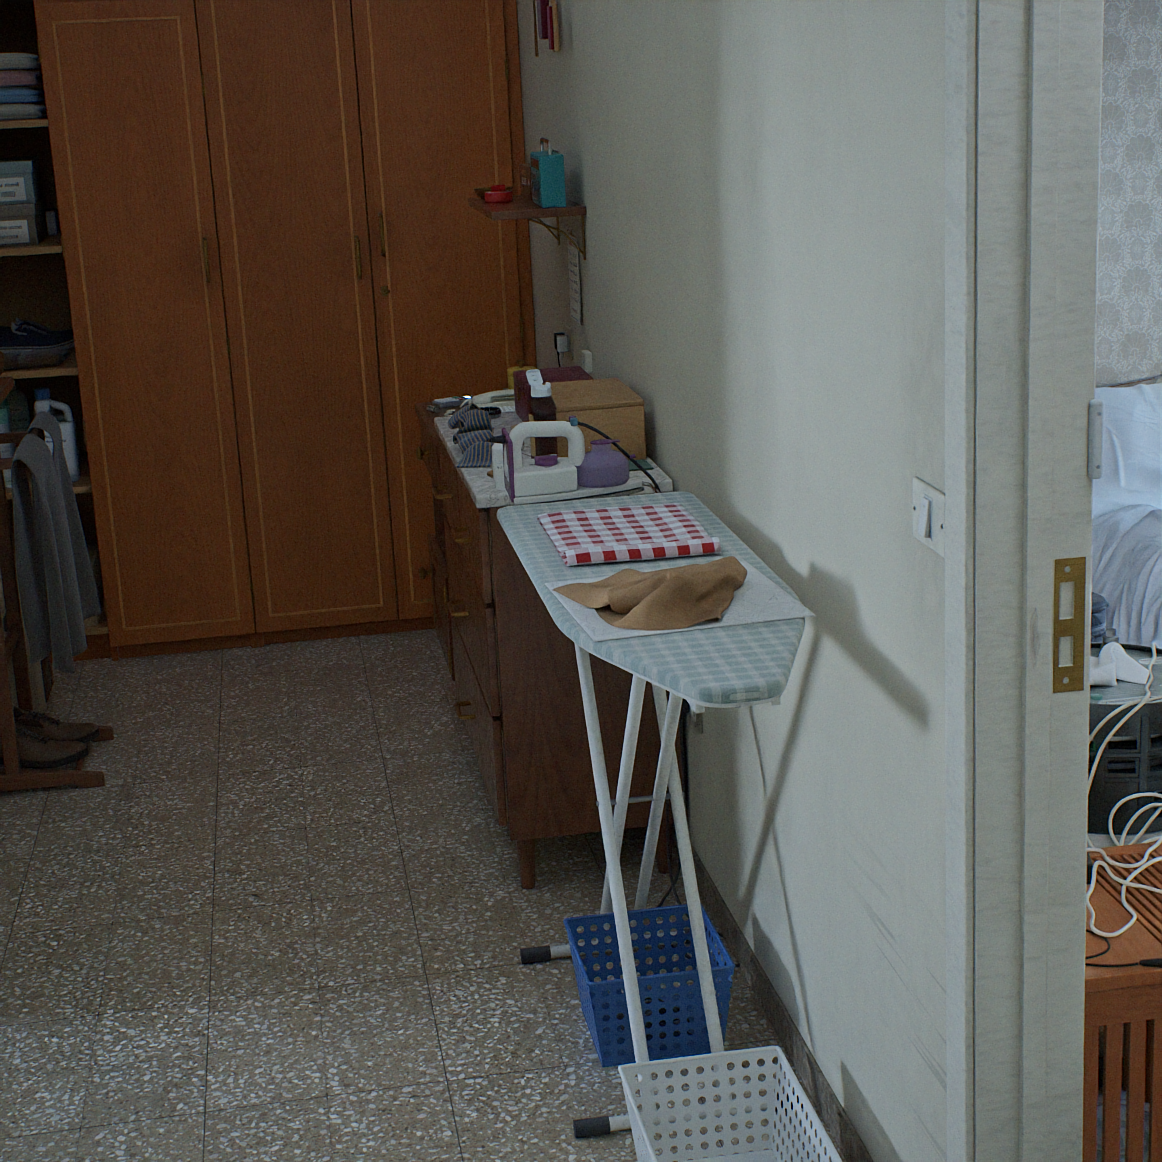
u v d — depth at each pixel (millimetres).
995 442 2191
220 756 4913
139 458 5594
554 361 5384
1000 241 2134
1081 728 2296
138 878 4200
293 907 4015
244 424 5621
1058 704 2284
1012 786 2301
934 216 2261
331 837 4365
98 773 4747
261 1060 3409
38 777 4716
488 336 5671
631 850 4210
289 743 4980
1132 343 5468
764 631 2701
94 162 5376
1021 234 2136
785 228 2902
